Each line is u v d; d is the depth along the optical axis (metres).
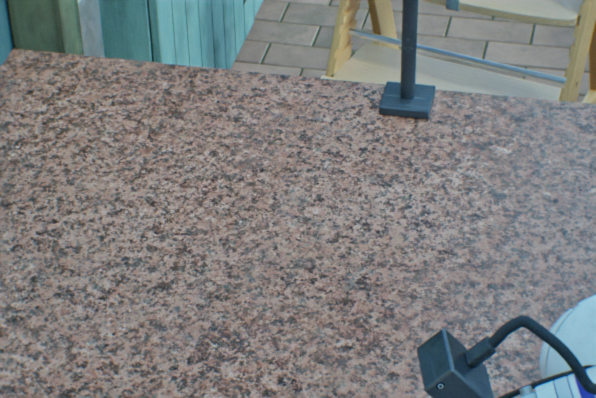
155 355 1.450
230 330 1.477
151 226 1.618
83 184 1.684
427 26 3.703
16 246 1.594
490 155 1.713
